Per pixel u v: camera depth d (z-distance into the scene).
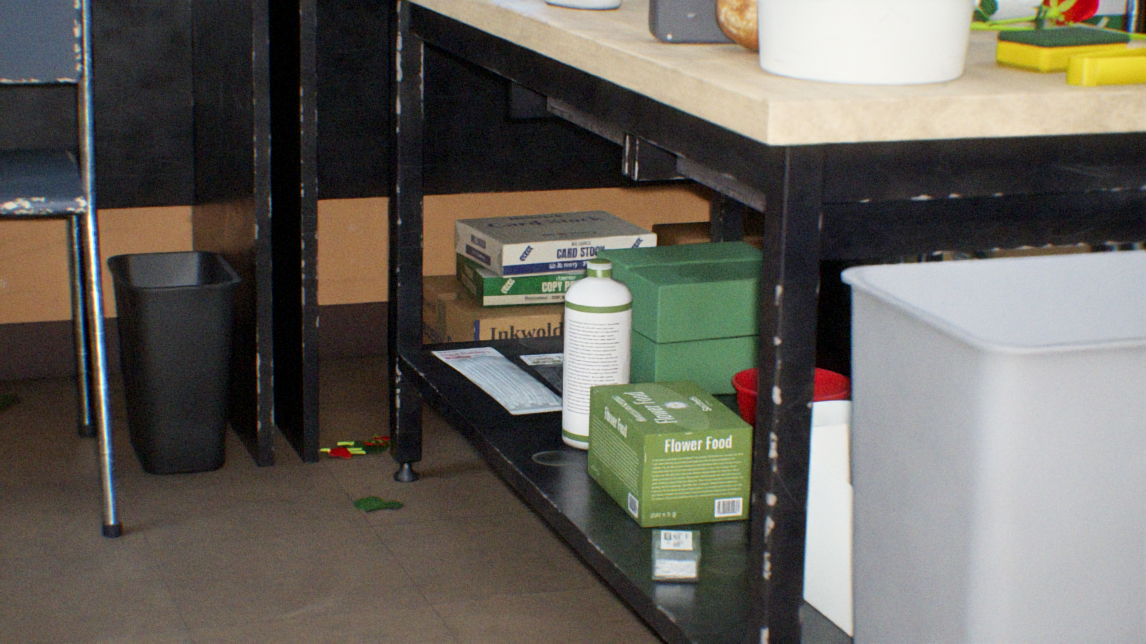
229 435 3.451
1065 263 1.919
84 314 3.368
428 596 2.800
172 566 2.885
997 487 1.653
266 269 3.229
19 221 3.671
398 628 2.694
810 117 1.840
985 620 1.687
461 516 3.102
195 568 2.879
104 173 3.633
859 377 1.835
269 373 3.269
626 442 2.506
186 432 3.239
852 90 1.898
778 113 1.829
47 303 3.719
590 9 2.478
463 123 3.815
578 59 2.270
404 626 2.701
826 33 1.924
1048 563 1.679
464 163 3.833
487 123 3.829
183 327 3.190
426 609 2.757
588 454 2.650
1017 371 1.623
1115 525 1.690
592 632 2.695
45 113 3.579
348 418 3.555
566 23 2.351
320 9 3.686
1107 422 1.660
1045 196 2.029
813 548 2.238
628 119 2.256
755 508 1.980
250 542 2.980
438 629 2.694
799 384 1.931
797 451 1.946
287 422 3.419
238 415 3.432
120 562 2.895
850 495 2.153
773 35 1.968
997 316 1.907
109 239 3.728
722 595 2.273
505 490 3.218
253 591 2.804
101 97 3.602
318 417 3.310
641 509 2.467
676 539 2.334
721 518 2.496
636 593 2.295
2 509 3.089
